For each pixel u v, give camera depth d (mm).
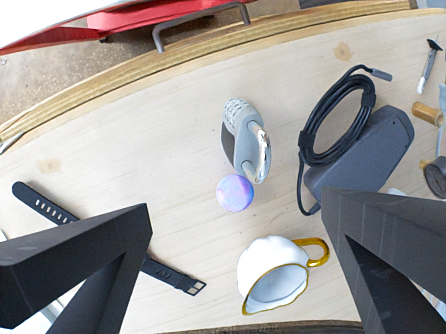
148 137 285
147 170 298
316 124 282
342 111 313
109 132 275
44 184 280
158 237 332
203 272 365
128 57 1193
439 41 299
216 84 277
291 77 287
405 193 386
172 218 325
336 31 275
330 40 278
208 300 388
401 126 303
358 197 65
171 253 344
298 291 325
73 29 635
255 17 1142
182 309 387
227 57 280
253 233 355
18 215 287
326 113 279
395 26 282
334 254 401
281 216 353
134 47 1181
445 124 354
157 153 293
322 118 280
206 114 287
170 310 384
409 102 326
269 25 348
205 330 412
